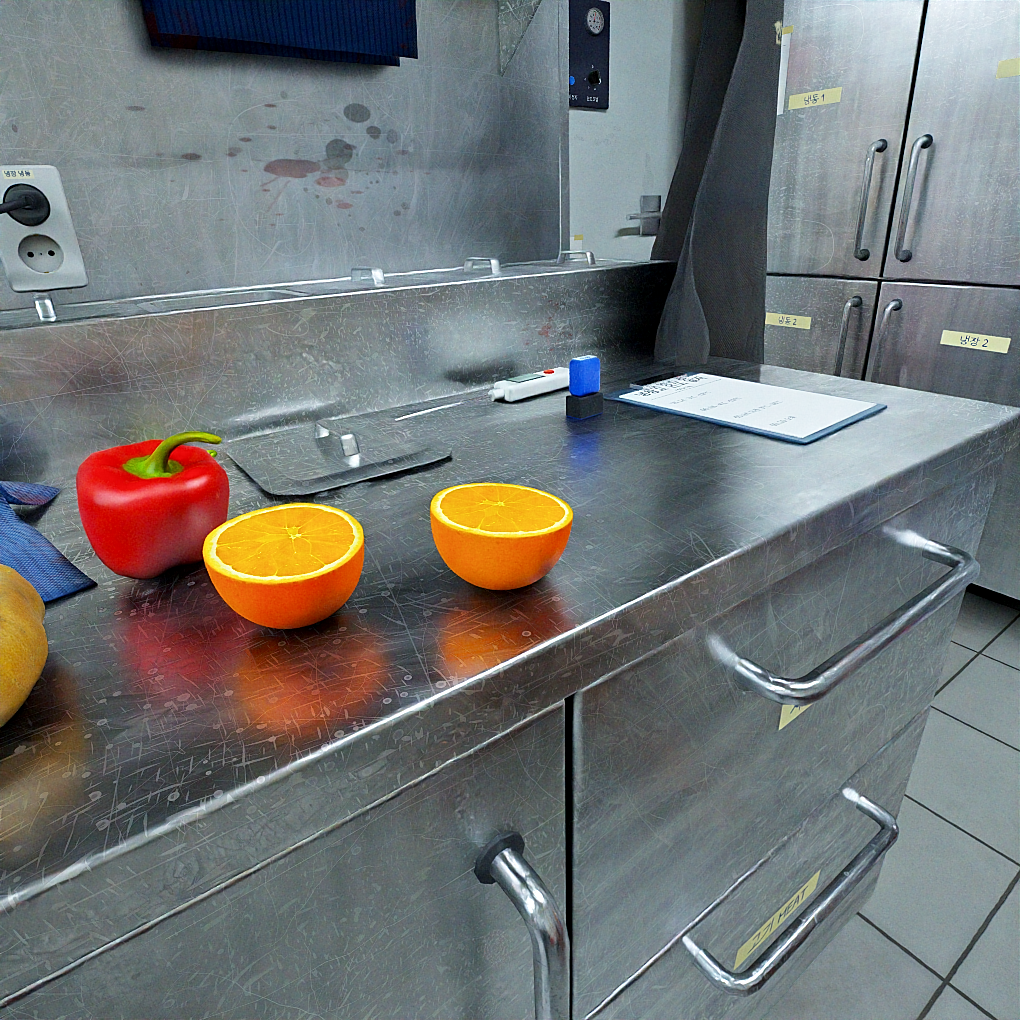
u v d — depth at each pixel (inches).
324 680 11.25
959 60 55.63
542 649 11.95
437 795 11.94
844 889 24.58
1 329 19.58
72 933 8.19
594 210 76.81
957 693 58.71
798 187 70.44
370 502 18.47
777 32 32.21
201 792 9.05
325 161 32.39
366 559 15.31
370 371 27.11
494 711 11.66
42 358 20.35
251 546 12.18
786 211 72.30
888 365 67.90
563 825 14.80
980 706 57.01
